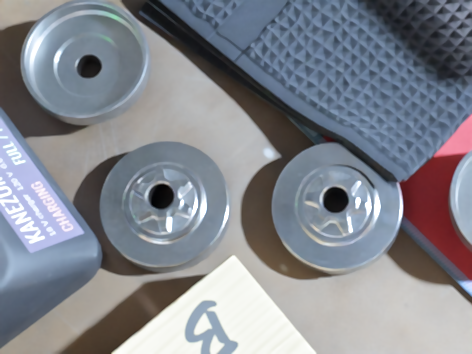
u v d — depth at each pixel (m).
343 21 0.650
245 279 0.579
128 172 0.624
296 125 0.644
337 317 0.610
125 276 0.619
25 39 0.666
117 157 0.641
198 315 0.574
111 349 0.606
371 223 0.609
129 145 0.643
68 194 0.634
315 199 0.601
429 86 0.636
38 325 0.611
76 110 0.633
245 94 0.653
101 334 0.609
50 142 0.645
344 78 0.639
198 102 0.651
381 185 0.615
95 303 0.614
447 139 0.635
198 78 0.656
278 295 0.614
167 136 0.645
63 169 0.639
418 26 0.648
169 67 0.659
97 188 0.635
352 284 0.616
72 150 0.643
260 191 0.634
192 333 0.571
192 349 0.568
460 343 0.605
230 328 0.571
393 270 0.618
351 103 0.631
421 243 0.619
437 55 0.642
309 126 0.633
